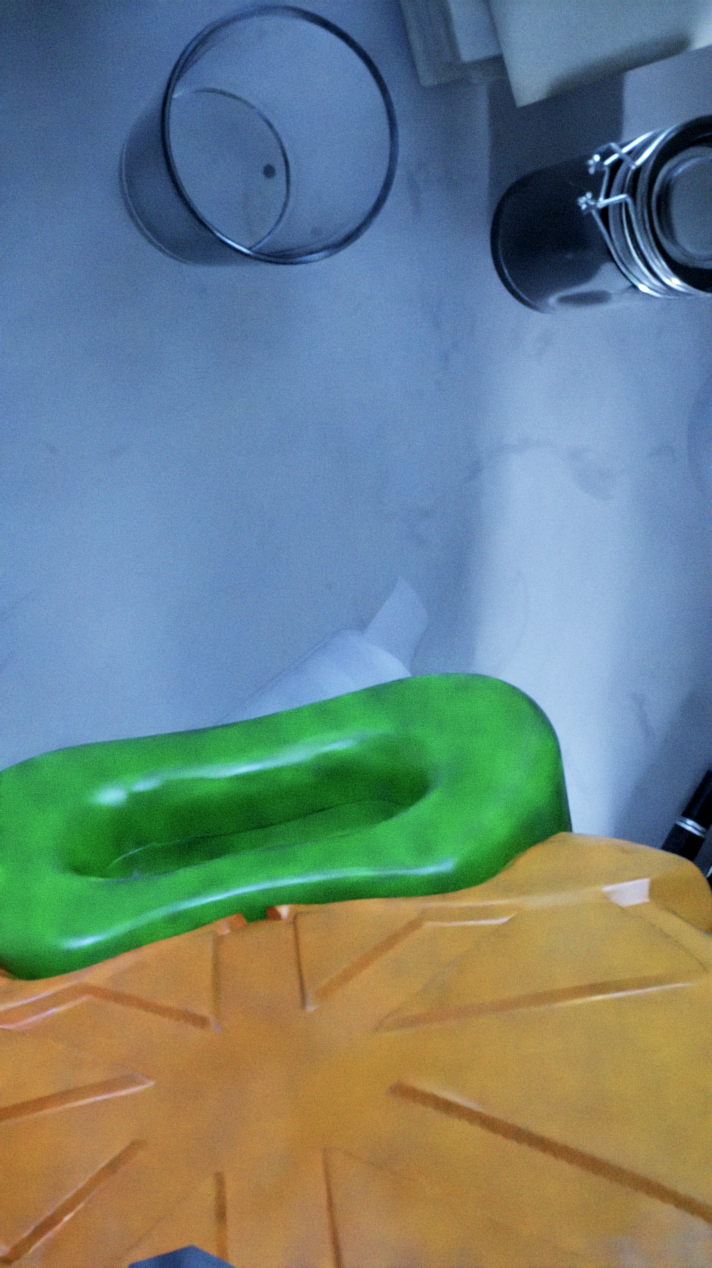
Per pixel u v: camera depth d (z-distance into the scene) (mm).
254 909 131
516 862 131
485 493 471
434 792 143
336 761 161
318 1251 88
